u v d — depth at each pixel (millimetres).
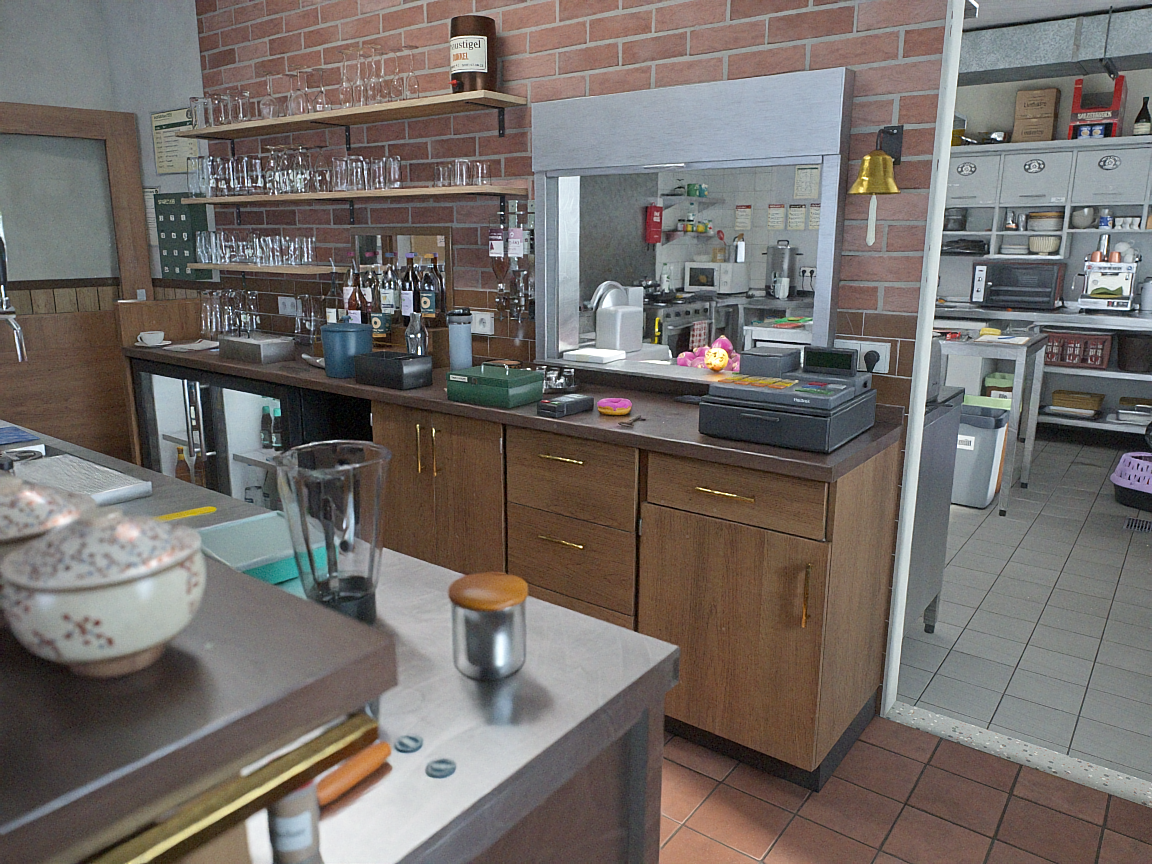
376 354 2991
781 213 7258
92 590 555
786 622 2055
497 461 2557
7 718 550
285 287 3937
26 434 2163
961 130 6092
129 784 503
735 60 2429
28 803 468
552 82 2826
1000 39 4721
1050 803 2131
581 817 980
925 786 2196
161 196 4281
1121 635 3025
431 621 1132
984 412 4536
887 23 2167
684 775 2241
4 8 4143
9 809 463
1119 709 2553
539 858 921
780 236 7307
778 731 2124
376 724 629
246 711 562
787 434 2025
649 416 2408
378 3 3250
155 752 515
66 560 564
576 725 895
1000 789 2187
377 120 3309
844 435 2075
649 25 2575
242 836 573
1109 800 2146
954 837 2011
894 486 2329
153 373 3771
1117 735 2421
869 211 2153
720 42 2446
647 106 2542
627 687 972
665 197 7047
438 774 807
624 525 2305
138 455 4002
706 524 2145
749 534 2075
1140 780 2221
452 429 2653
